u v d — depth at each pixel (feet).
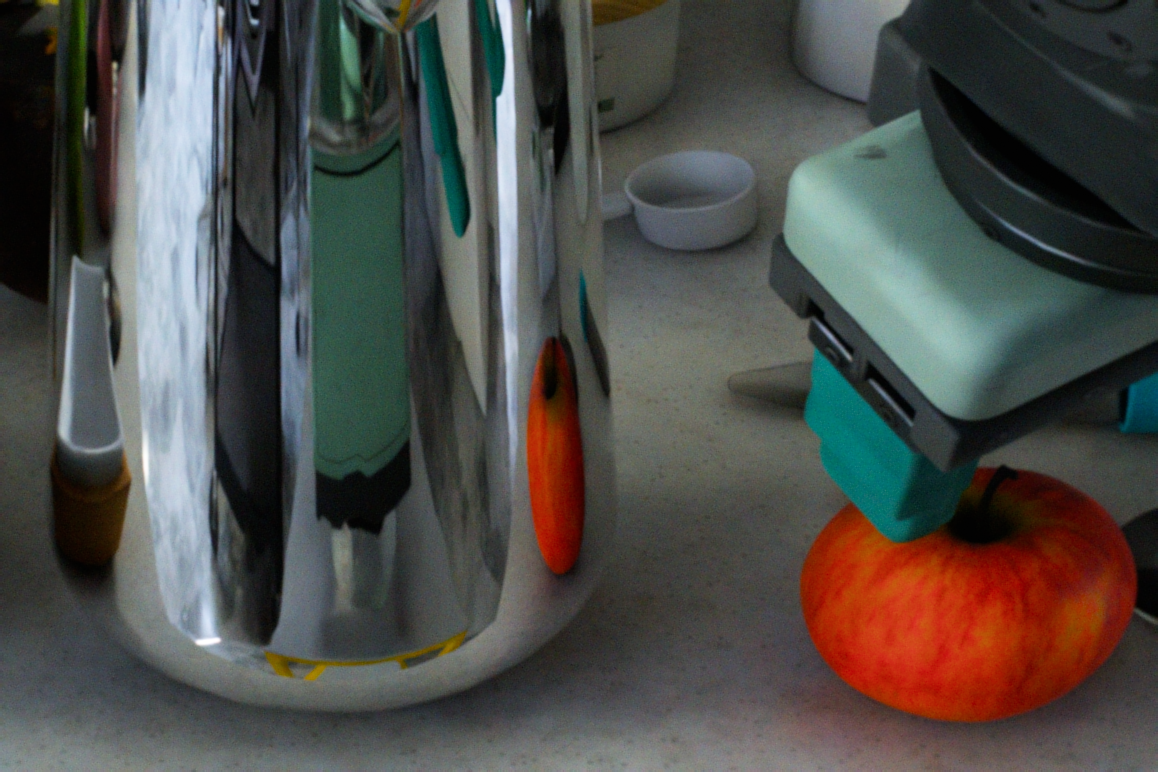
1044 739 2.058
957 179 1.224
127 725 2.044
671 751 2.037
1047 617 1.955
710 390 2.475
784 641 2.158
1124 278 1.233
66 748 2.018
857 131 2.931
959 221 1.274
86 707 2.061
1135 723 2.077
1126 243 1.177
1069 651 1.979
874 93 1.428
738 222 2.669
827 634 2.021
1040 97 1.113
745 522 2.298
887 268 1.270
